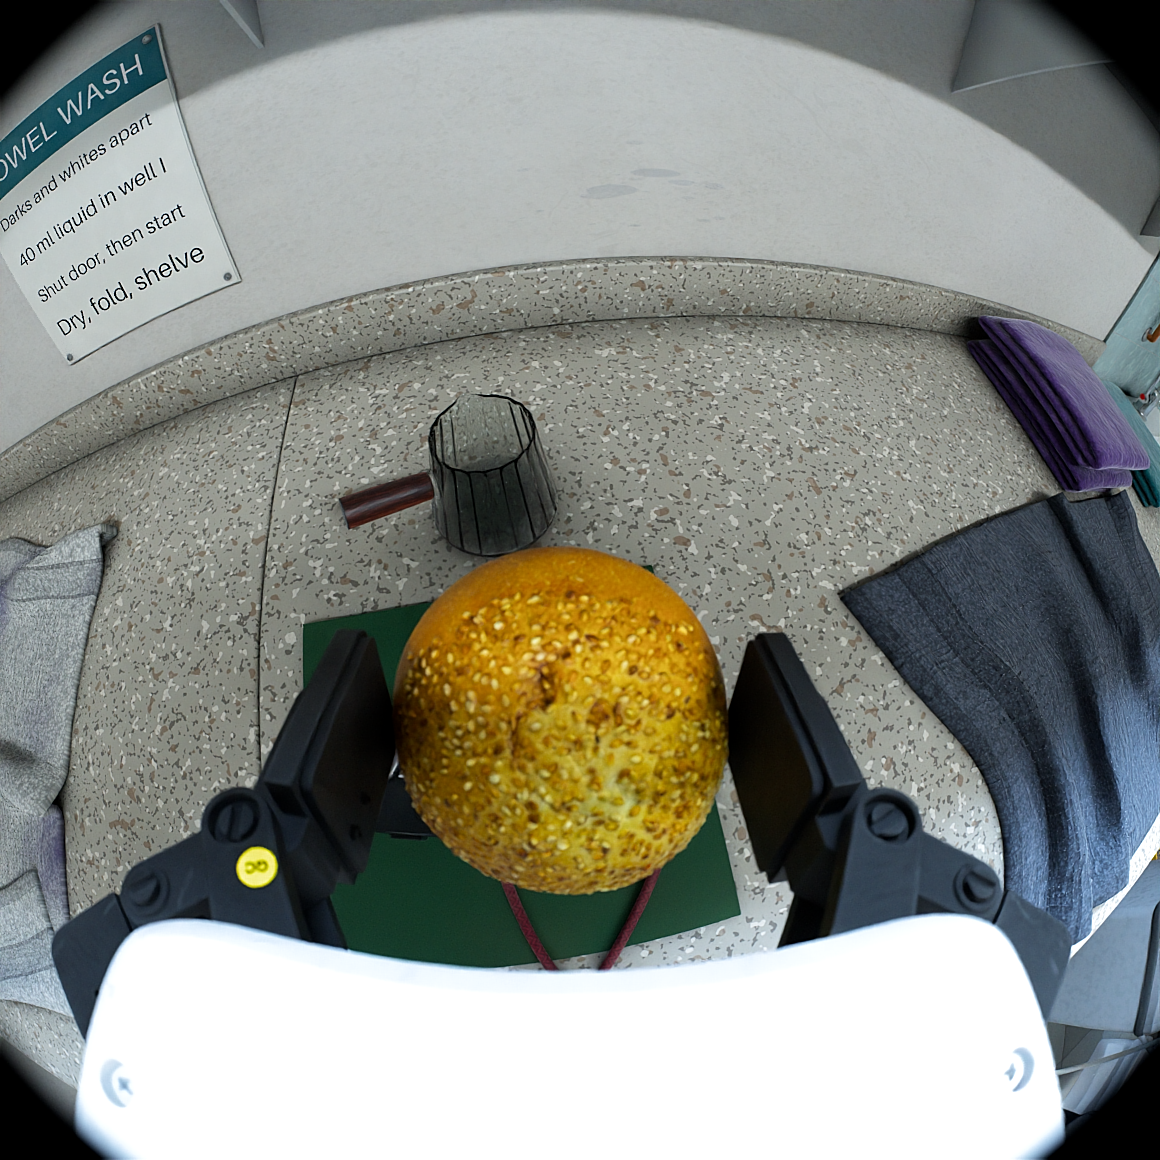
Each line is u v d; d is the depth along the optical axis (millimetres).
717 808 237
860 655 278
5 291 168
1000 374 402
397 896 212
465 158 263
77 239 180
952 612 286
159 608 281
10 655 247
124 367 306
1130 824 195
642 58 207
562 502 321
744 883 222
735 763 100
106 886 188
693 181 305
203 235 241
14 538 307
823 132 257
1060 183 235
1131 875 177
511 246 340
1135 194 190
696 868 223
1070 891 170
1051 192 251
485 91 218
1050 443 356
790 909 71
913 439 363
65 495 329
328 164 237
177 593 287
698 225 343
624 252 362
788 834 71
